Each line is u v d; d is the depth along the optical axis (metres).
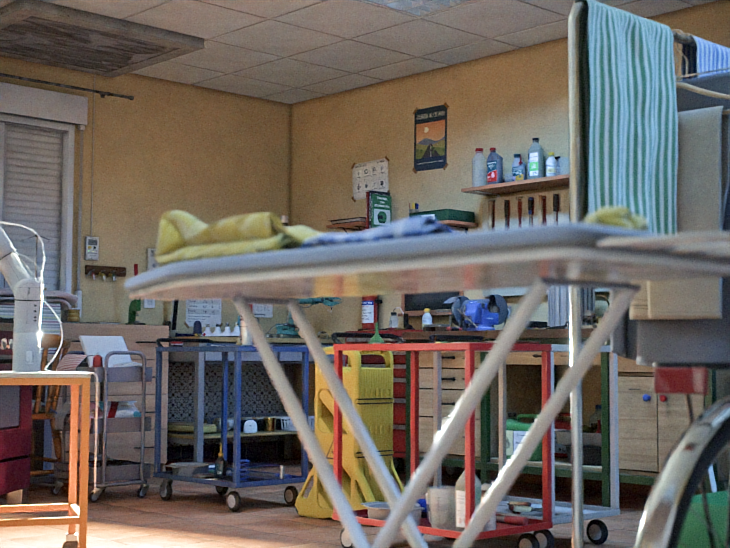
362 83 8.164
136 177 7.900
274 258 1.477
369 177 8.180
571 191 2.568
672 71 2.825
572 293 2.551
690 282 2.792
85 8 6.435
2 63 7.277
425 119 7.810
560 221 6.896
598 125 2.616
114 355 6.386
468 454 4.054
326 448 5.420
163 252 1.754
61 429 6.268
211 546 4.635
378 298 8.047
